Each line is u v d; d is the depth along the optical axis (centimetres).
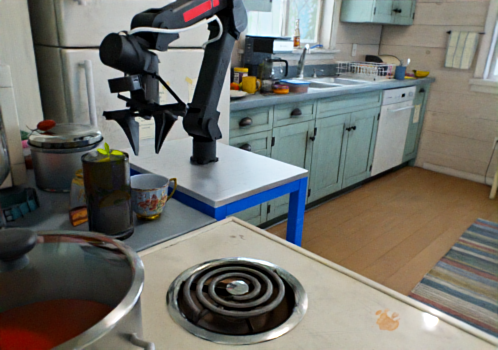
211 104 98.8
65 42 132.2
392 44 416.7
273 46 261.8
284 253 70.4
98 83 143.5
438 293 216.0
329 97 278.2
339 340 51.0
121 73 148.6
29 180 96.4
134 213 81.9
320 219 297.1
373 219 301.1
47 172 88.4
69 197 88.1
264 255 69.5
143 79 79.0
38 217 78.5
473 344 51.3
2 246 32.1
